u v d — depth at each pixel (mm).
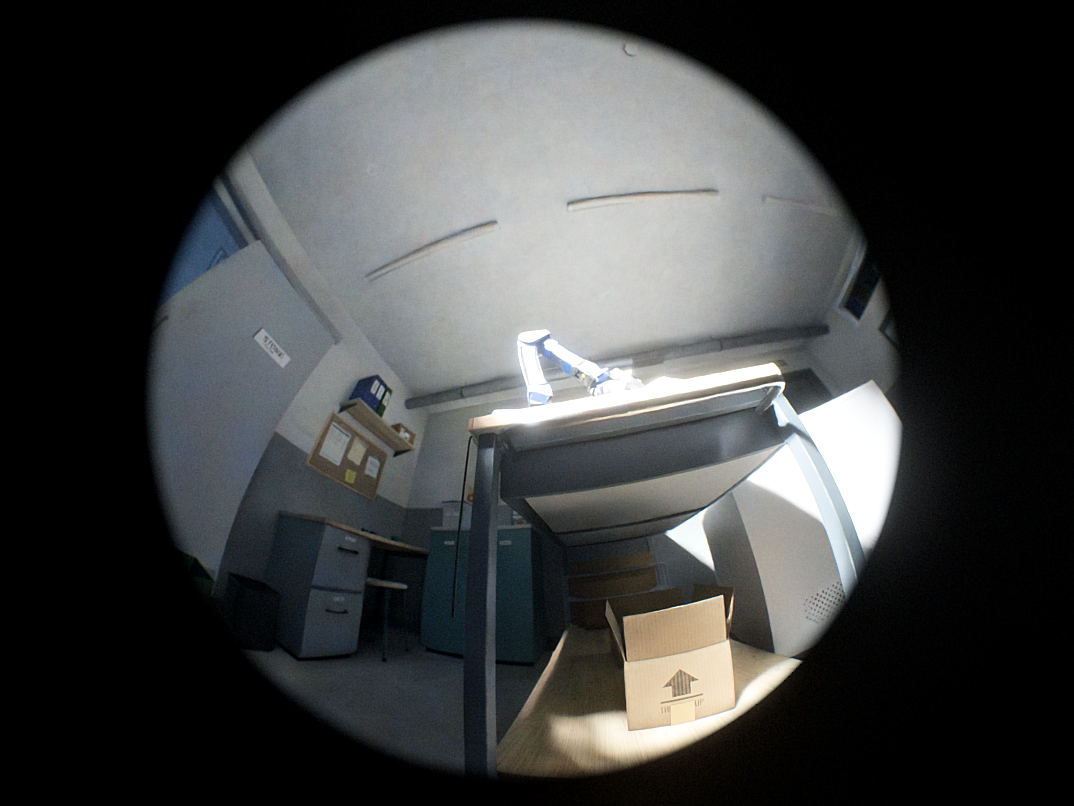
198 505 550
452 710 496
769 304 1793
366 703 409
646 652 305
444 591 1341
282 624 600
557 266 1717
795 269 1441
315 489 1362
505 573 1352
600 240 1548
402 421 2550
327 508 1418
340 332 1819
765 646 350
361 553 1090
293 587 730
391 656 914
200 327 651
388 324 2054
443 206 1344
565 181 1243
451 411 3046
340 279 1655
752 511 589
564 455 493
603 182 1232
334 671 548
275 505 1035
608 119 912
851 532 171
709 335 2151
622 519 750
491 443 503
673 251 1559
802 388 1964
